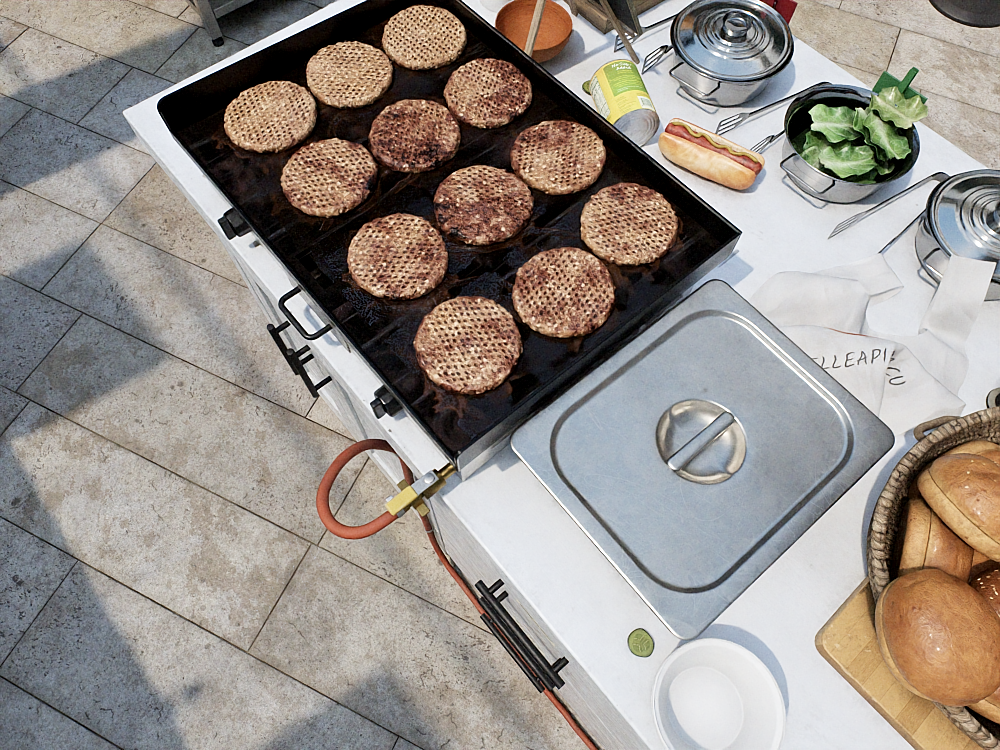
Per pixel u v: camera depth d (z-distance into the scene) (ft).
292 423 5.644
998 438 2.424
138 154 6.839
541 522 2.557
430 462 2.651
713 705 2.273
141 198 6.605
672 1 3.801
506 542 2.524
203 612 5.010
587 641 2.383
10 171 6.727
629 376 2.474
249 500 5.366
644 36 3.679
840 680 2.340
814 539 2.544
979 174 2.996
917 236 3.073
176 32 7.587
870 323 2.940
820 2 7.937
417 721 4.726
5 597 5.036
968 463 1.982
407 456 2.669
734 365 2.499
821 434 2.389
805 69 3.589
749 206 3.200
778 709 2.136
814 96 3.246
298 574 5.133
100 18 7.667
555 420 2.374
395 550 5.217
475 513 2.569
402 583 5.115
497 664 4.887
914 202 3.223
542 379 2.423
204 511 5.326
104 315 6.052
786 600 2.450
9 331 5.973
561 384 2.393
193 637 4.937
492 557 2.504
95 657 4.872
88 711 4.726
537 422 2.370
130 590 5.069
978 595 1.887
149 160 6.809
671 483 2.307
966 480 1.948
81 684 4.797
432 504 3.792
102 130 6.967
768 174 3.284
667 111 3.449
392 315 2.529
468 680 4.840
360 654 4.903
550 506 2.584
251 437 5.587
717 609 2.115
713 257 2.545
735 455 2.397
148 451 5.525
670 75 3.331
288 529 5.275
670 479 2.313
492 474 2.634
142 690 4.786
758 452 2.357
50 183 6.670
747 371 2.489
